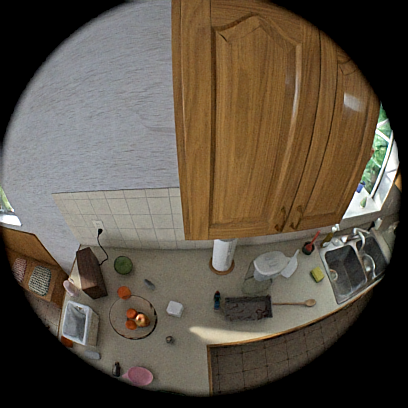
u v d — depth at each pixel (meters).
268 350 1.157
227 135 0.391
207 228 0.561
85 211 0.929
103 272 0.974
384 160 0.974
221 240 0.838
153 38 0.461
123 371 0.487
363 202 1.102
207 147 0.403
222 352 1.208
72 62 0.454
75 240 1.115
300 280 0.907
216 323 0.762
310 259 1.013
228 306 0.836
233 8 0.206
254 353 1.157
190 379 0.496
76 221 0.980
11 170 0.707
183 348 0.647
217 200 0.505
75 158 0.733
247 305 0.831
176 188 0.857
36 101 0.511
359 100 0.302
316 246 1.084
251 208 0.522
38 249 1.227
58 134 0.645
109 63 0.499
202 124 0.370
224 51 0.278
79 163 0.752
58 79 0.483
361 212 1.087
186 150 0.405
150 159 0.770
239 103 0.344
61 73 0.470
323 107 0.333
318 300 0.771
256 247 1.136
